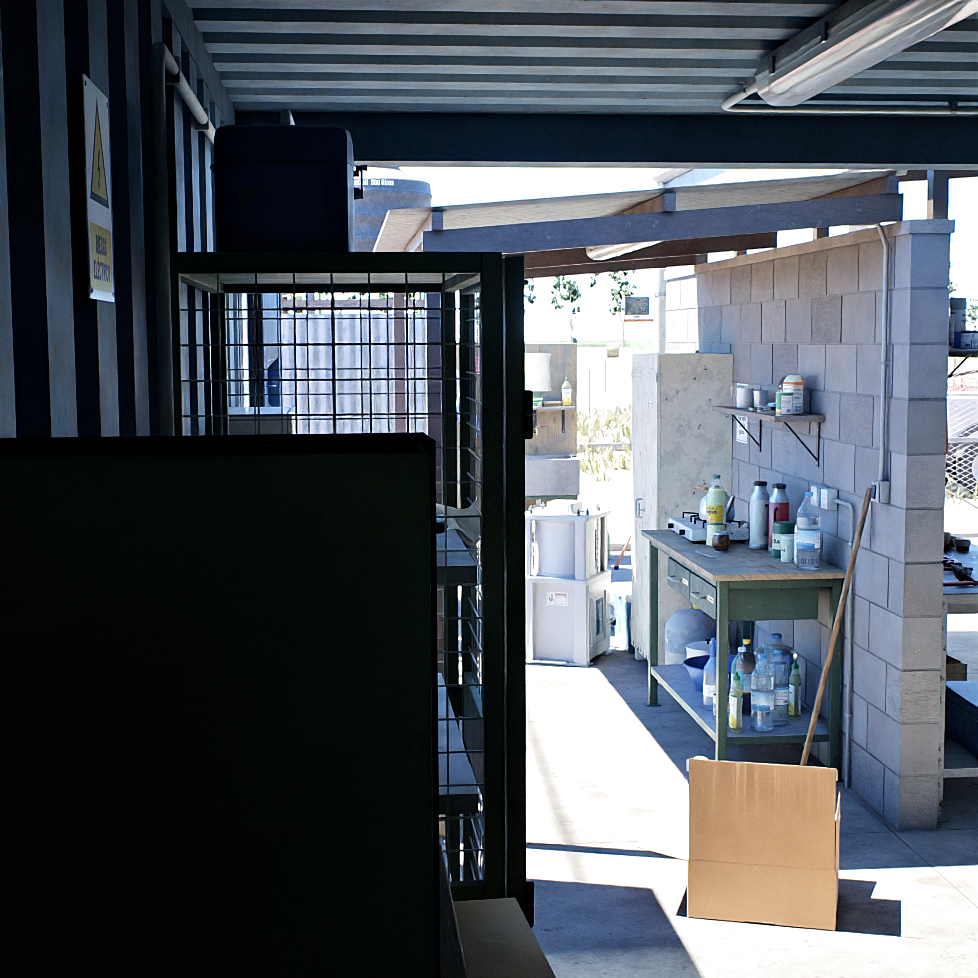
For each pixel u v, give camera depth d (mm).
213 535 758
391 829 782
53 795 763
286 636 766
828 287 6444
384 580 768
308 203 2176
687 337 9071
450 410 3045
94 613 756
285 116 2297
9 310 1186
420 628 773
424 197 11913
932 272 5526
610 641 9339
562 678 8325
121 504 752
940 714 5788
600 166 4038
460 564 2243
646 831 5041
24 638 754
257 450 823
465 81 3424
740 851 4799
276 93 3588
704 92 3671
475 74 3409
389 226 5904
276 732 771
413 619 772
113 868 770
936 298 5537
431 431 5470
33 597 752
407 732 777
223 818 773
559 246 5452
